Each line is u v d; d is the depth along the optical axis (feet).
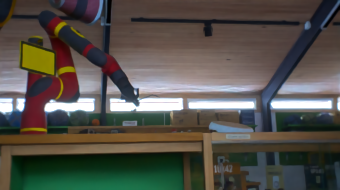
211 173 7.490
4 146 7.154
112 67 9.060
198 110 24.459
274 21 19.467
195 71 22.585
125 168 9.032
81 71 21.847
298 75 23.660
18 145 7.212
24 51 8.694
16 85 22.522
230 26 19.636
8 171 7.088
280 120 24.985
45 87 8.566
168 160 9.185
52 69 9.192
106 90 22.028
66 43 8.970
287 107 25.319
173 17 18.827
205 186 7.438
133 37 19.810
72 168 8.888
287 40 20.863
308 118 24.132
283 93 25.237
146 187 9.015
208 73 22.841
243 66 22.509
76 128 17.888
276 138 7.770
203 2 18.161
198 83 23.627
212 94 24.753
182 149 7.569
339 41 21.250
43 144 7.269
